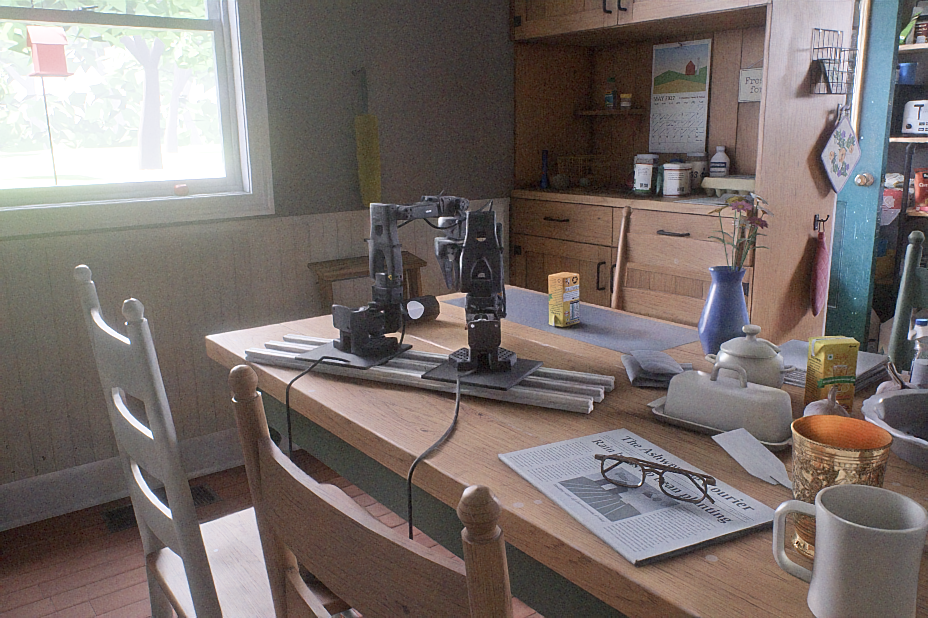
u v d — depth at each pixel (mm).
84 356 2453
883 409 1031
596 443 1007
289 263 2817
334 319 1359
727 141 3022
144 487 1221
